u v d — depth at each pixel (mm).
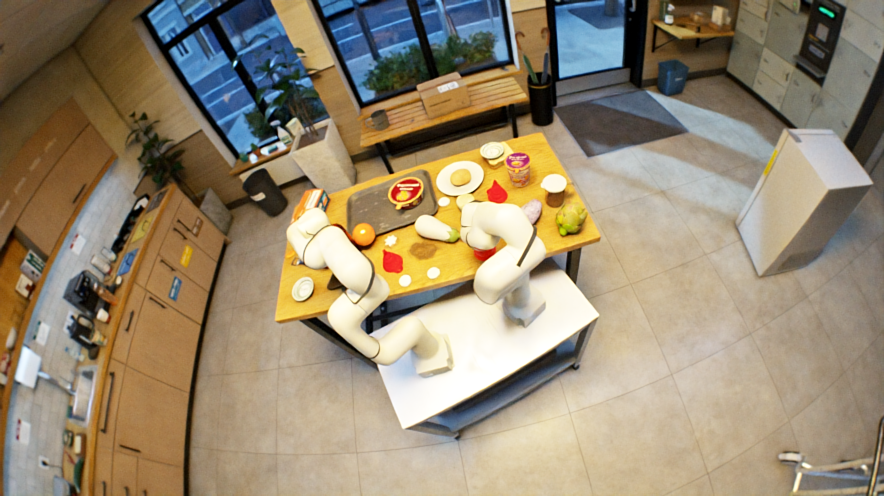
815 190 1048
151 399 1434
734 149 2283
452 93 2455
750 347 1376
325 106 2680
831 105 1624
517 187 1234
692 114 2658
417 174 1391
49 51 983
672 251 1895
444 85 2490
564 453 1353
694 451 1160
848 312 1193
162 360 1670
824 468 556
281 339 2101
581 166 2528
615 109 2898
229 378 1954
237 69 2324
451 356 1057
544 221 1110
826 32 1382
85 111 1606
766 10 1944
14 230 823
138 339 1520
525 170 1160
